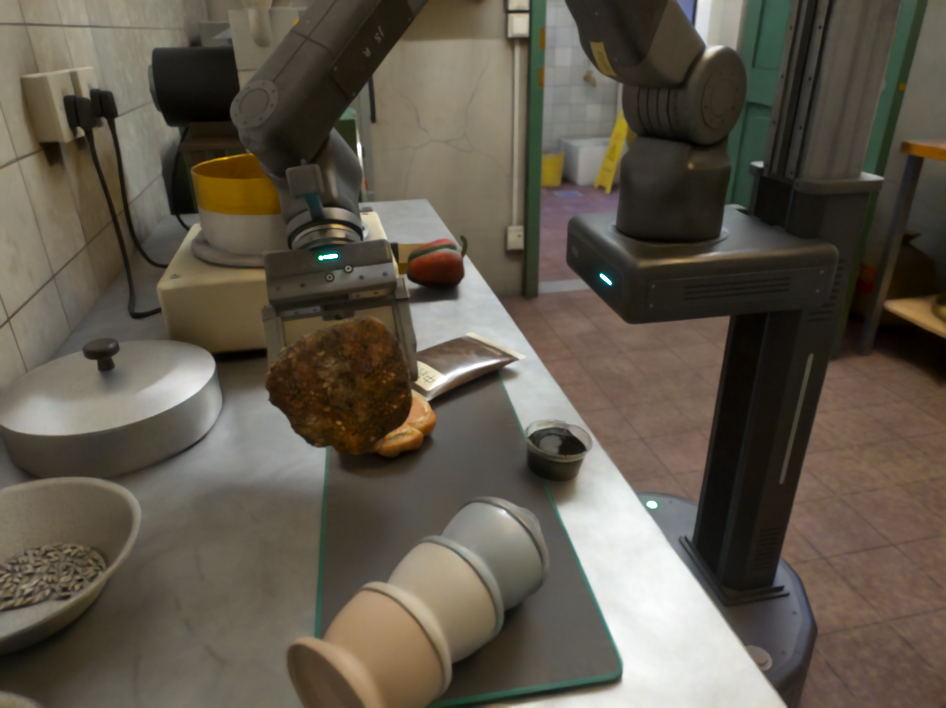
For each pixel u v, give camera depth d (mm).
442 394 730
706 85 798
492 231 3109
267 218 789
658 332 2859
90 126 905
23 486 525
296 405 529
